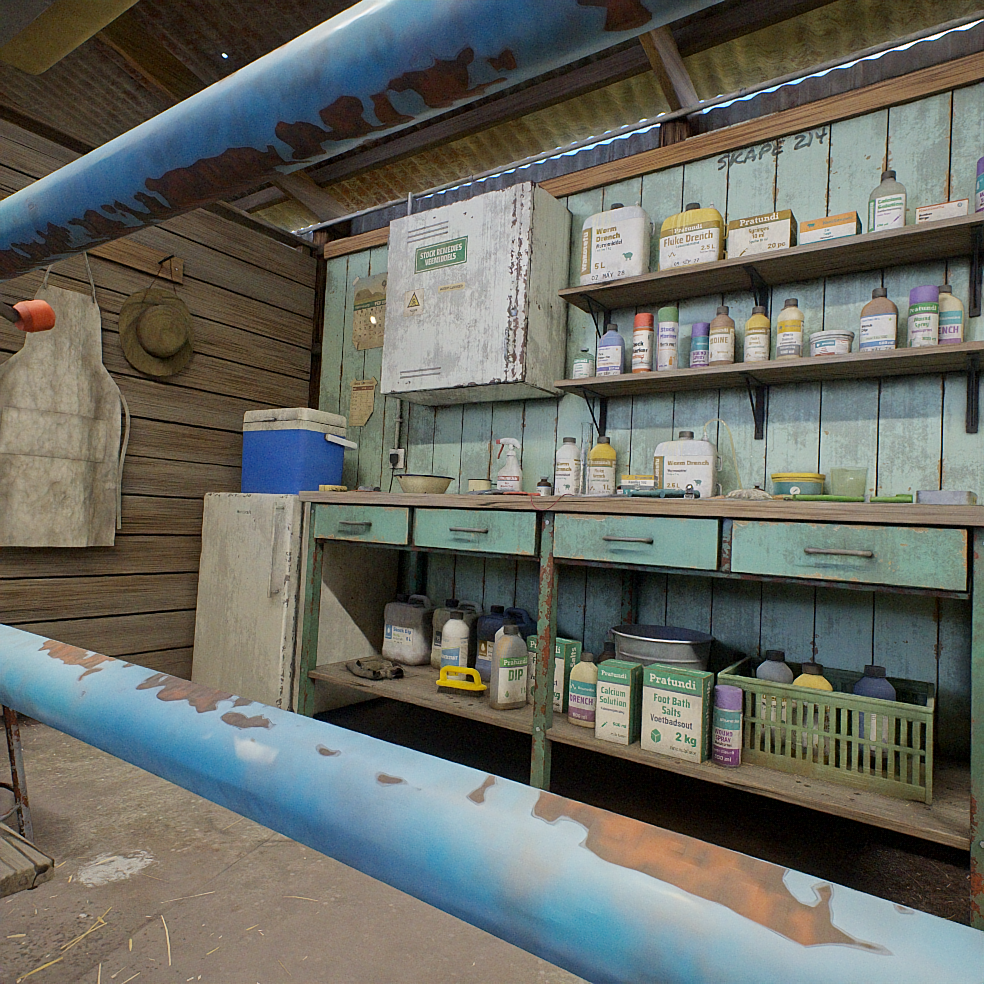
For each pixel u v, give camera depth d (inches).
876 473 76.17
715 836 70.30
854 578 55.31
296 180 128.51
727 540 62.01
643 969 2.71
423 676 93.06
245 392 122.22
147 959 47.20
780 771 62.91
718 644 84.65
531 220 91.54
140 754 4.96
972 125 73.26
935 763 67.86
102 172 5.84
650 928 2.73
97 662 5.84
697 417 88.00
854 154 79.54
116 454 101.24
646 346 87.03
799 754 62.36
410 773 3.71
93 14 15.60
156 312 103.73
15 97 130.70
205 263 115.66
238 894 55.45
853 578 55.35
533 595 100.38
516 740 97.40
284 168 5.12
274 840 64.68
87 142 100.42
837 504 55.93
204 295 115.57
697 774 62.34
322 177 131.07
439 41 3.78
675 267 84.52
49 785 75.00
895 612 74.17
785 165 83.86
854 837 71.87
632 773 86.94
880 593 75.08
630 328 94.25
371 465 121.44
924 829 52.41
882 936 2.43
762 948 2.52
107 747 5.28
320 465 106.41
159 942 49.05
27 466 91.54
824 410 79.47
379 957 48.42
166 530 110.73
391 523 84.98
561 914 2.92
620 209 89.57
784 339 76.32
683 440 83.28
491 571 104.95
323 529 92.09
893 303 72.10
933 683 67.42
